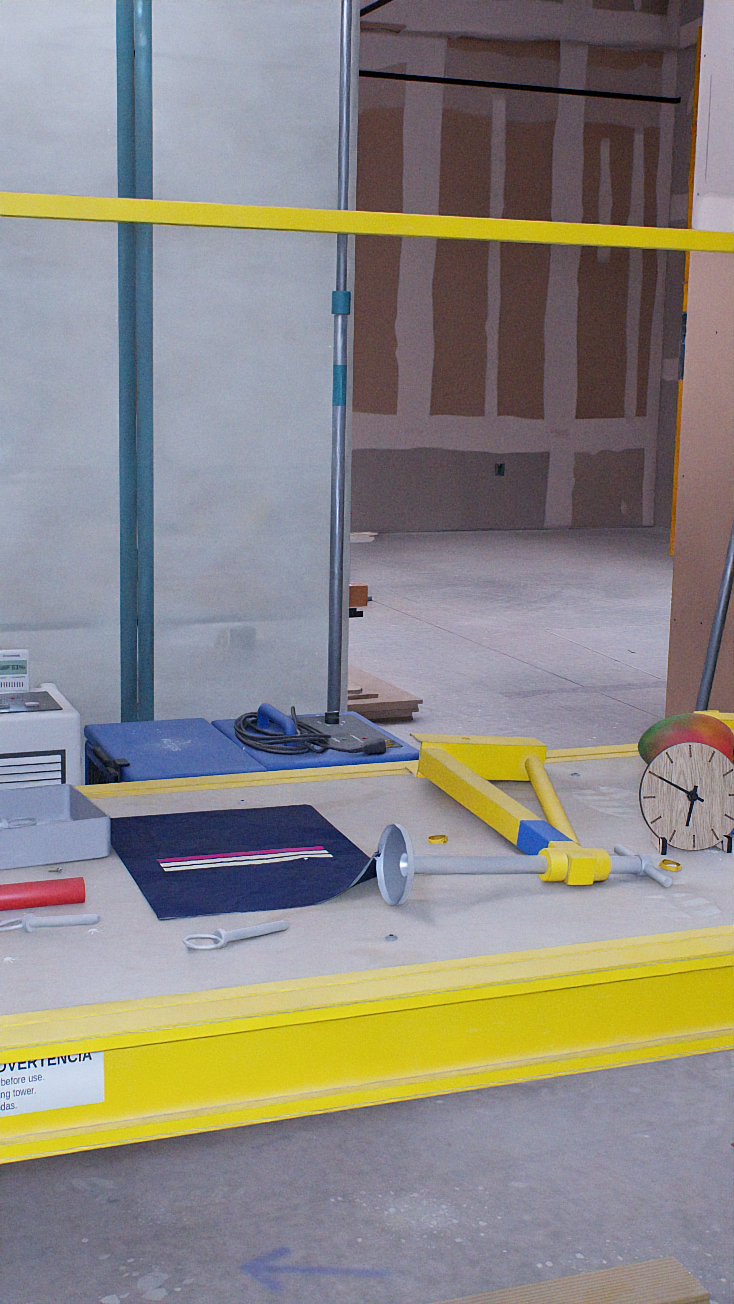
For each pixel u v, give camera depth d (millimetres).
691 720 2067
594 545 11423
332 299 3590
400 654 7123
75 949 1463
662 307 12441
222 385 3595
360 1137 2731
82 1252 2366
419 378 11820
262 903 1592
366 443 11759
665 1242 2427
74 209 1810
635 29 11966
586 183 12036
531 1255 2384
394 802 1964
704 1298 2228
